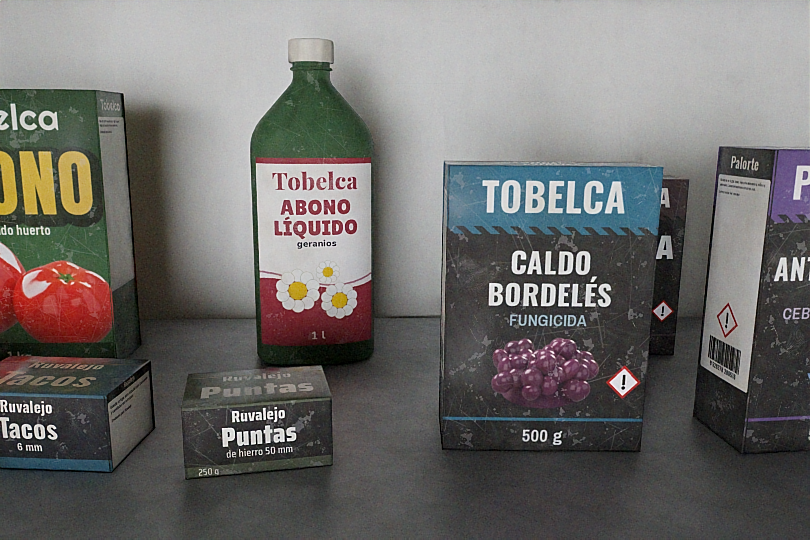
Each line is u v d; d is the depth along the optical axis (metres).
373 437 0.442
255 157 0.540
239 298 0.719
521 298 0.405
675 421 0.469
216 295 0.717
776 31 0.689
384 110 0.687
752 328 0.411
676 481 0.390
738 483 0.388
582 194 0.393
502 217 0.396
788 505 0.366
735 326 0.426
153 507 0.359
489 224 0.397
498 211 0.395
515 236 0.398
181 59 0.669
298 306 0.556
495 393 0.417
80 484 0.381
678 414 0.481
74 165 0.529
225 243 0.707
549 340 0.410
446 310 0.407
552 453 0.422
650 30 0.683
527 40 0.680
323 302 0.559
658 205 0.394
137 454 0.416
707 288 0.457
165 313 0.718
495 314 0.407
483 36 0.677
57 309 0.550
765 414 0.419
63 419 0.389
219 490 0.376
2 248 0.538
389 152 0.696
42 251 0.540
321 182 0.540
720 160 0.440
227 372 0.433
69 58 0.664
